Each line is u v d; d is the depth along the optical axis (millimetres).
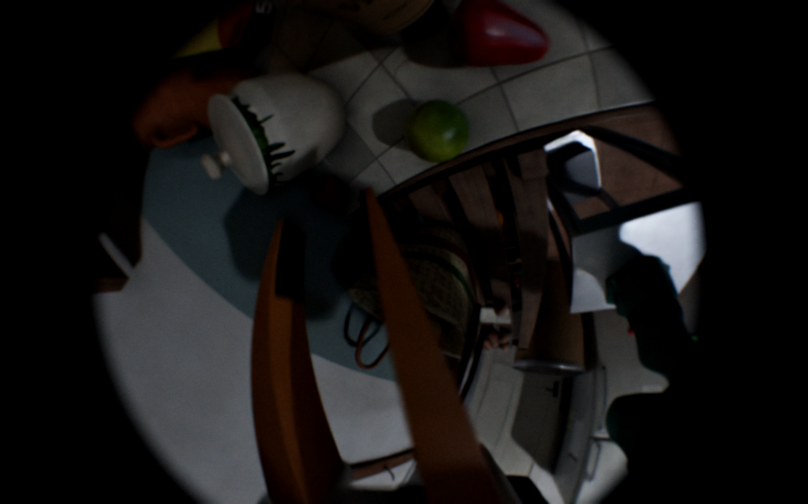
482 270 670
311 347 291
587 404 383
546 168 120
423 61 85
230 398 141
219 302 169
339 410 305
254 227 225
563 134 345
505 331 514
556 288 820
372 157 218
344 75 114
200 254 147
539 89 61
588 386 453
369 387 386
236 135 76
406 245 263
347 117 169
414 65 91
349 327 367
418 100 126
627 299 127
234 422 128
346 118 171
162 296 88
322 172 282
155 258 81
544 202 161
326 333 322
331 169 267
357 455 301
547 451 438
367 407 369
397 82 113
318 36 65
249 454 116
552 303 787
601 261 184
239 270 202
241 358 181
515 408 876
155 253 81
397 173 227
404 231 362
